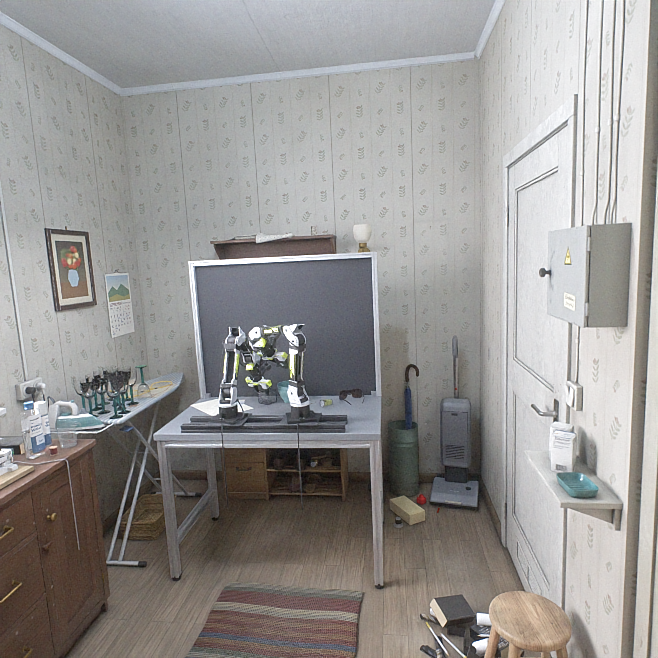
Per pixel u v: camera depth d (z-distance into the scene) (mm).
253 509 3247
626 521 1270
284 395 2811
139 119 3398
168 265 3531
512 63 2267
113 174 3276
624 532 1283
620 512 1298
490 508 3038
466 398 3390
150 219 3497
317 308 2887
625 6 1198
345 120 3218
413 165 3204
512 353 2430
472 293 3277
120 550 2847
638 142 1155
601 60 1338
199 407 2842
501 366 2679
